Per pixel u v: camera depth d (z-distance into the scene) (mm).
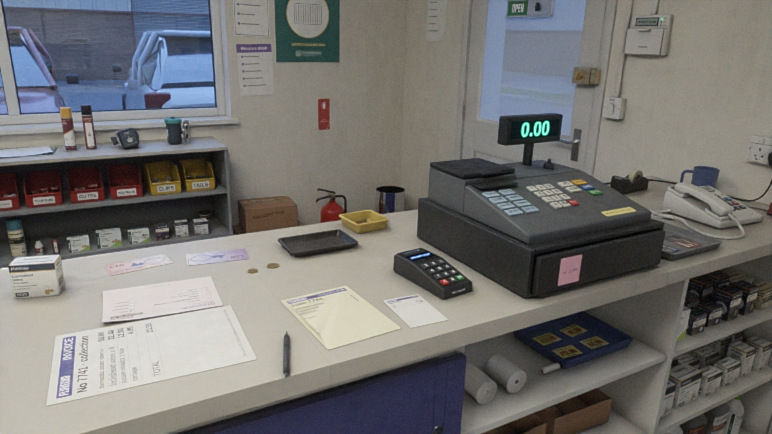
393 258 1332
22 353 899
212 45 3293
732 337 1960
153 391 812
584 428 1584
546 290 1130
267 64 3337
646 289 1272
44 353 900
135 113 3166
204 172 3242
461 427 1195
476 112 3195
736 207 1688
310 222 3779
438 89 3486
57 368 859
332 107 3623
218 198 3283
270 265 1266
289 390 866
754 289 1716
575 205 1270
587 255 1163
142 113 3184
